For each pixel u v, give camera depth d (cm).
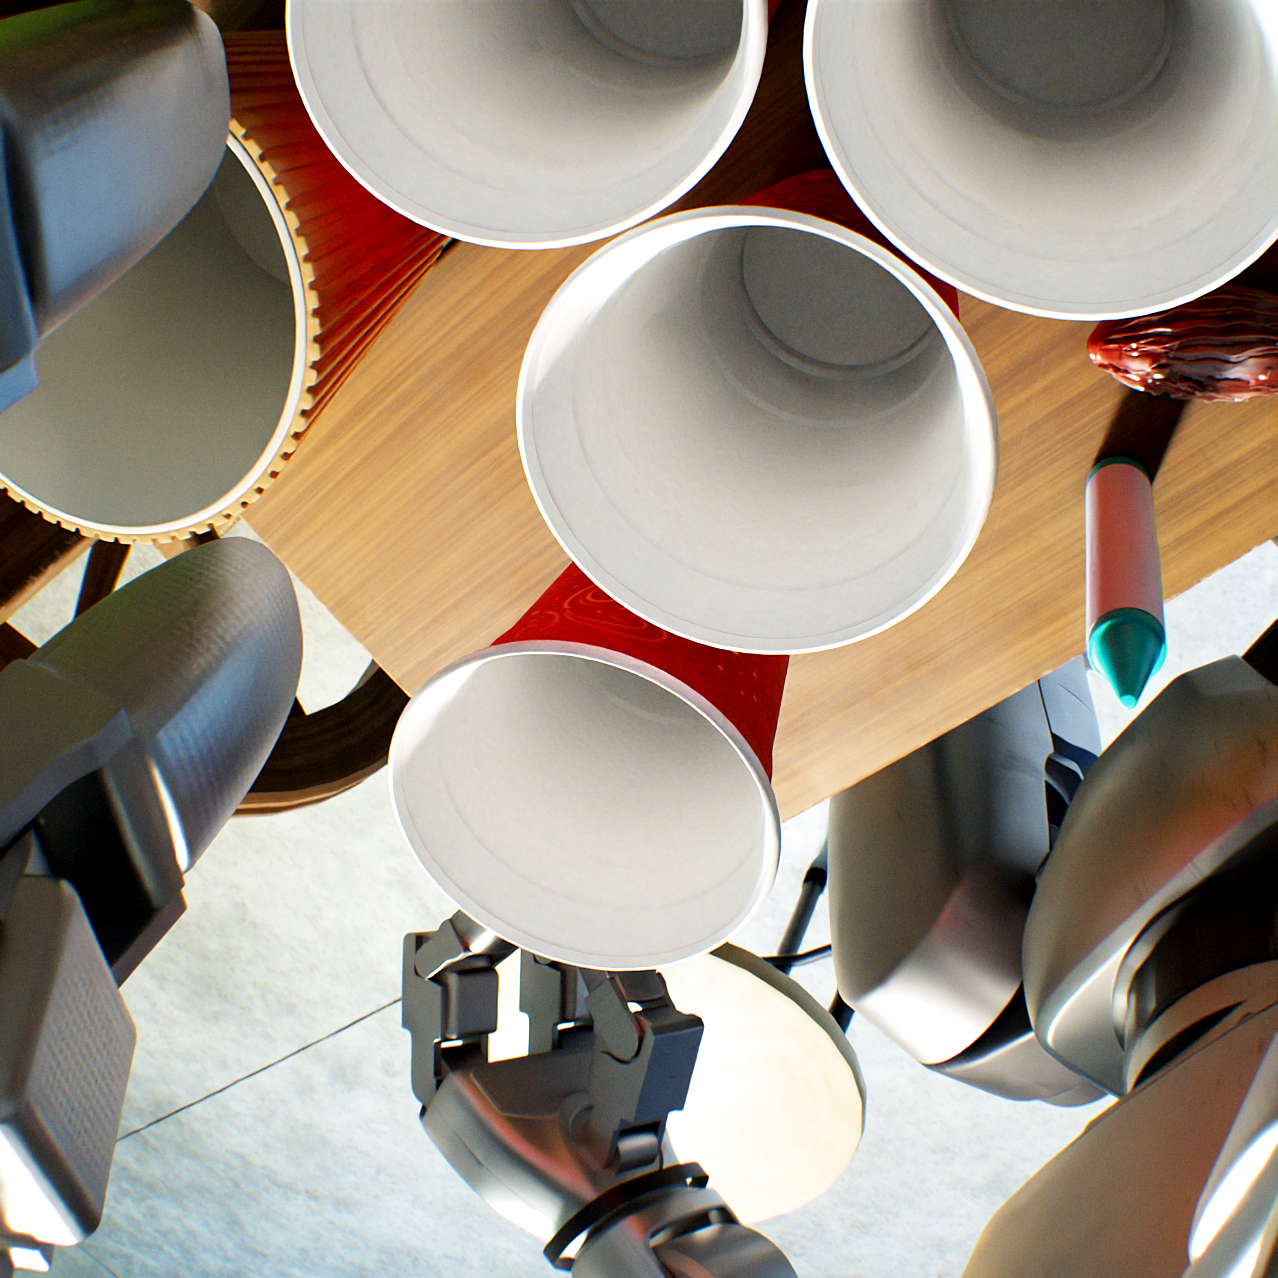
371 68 23.6
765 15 20.3
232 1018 172.4
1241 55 21.8
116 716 11.5
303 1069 173.8
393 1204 185.2
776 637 25.9
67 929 10.1
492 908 31.1
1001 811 50.0
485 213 23.6
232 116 23.0
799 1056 87.1
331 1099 175.7
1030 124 28.3
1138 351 30.3
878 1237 164.3
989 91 29.0
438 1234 186.5
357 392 37.8
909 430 29.7
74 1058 10.0
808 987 145.2
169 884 12.9
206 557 13.7
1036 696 57.4
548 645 26.9
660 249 24.1
